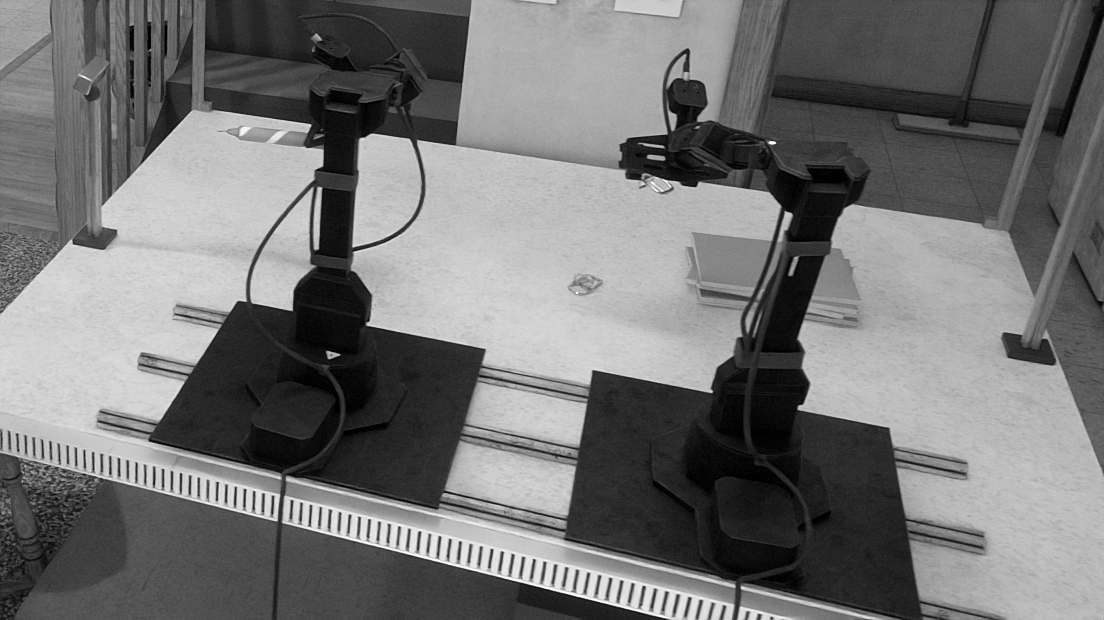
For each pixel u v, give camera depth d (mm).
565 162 2591
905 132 4774
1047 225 4134
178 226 2352
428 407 1821
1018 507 1675
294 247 2283
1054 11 4633
